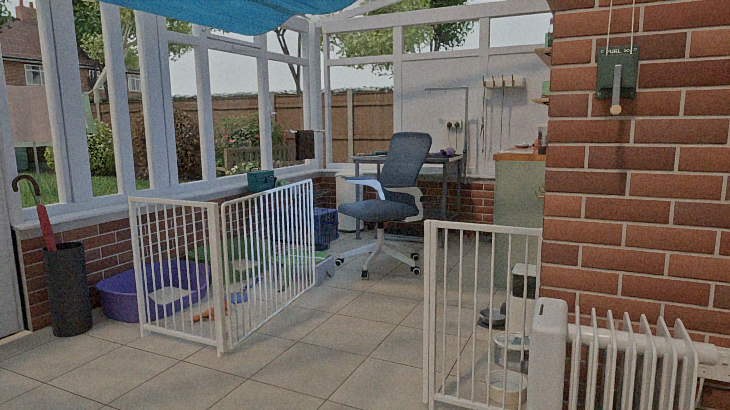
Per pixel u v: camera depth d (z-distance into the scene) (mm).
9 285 2570
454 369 2190
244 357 2326
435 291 1796
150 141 3422
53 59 2752
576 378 1161
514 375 2033
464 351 2359
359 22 4981
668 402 1095
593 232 1428
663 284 1370
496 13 4397
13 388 2077
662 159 1323
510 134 4535
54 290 2524
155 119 3415
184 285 3310
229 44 4058
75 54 2865
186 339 2527
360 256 4037
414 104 4892
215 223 2210
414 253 3892
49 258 2495
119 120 3160
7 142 2494
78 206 2944
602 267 1432
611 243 1412
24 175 2519
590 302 1462
